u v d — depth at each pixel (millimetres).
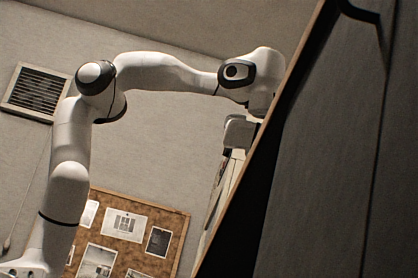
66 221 2032
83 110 2207
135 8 3626
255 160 1213
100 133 3512
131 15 3675
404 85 513
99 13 3720
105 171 3425
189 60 3764
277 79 2070
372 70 617
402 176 461
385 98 559
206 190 3444
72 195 2021
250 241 1454
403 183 455
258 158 1206
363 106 613
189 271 3256
